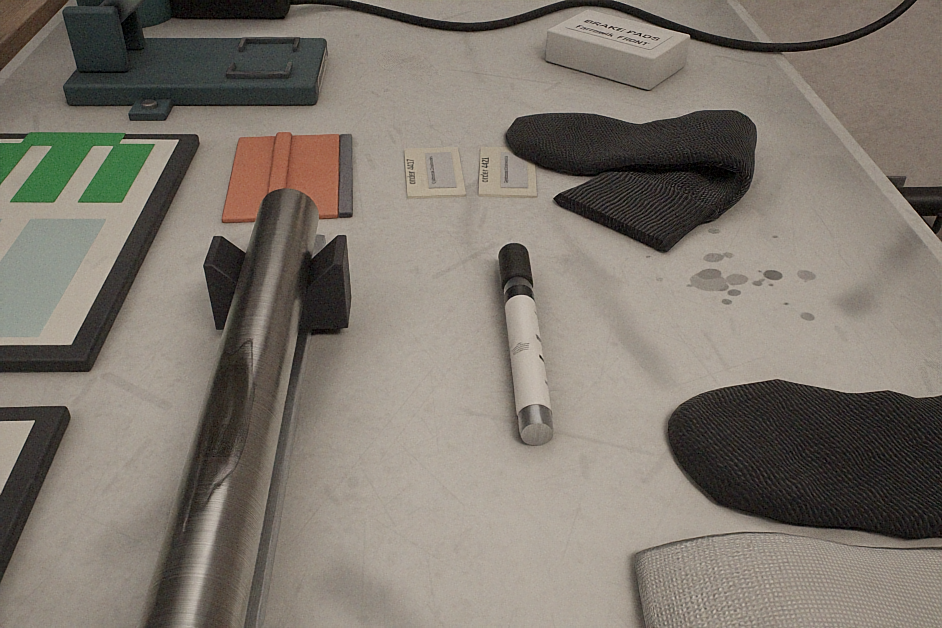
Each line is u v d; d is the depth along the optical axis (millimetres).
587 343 411
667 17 765
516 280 422
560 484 343
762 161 557
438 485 341
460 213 501
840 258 471
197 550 253
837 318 429
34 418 355
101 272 436
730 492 331
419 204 508
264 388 312
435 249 472
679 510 333
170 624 234
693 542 303
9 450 341
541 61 681
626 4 769
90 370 391
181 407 373
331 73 657
